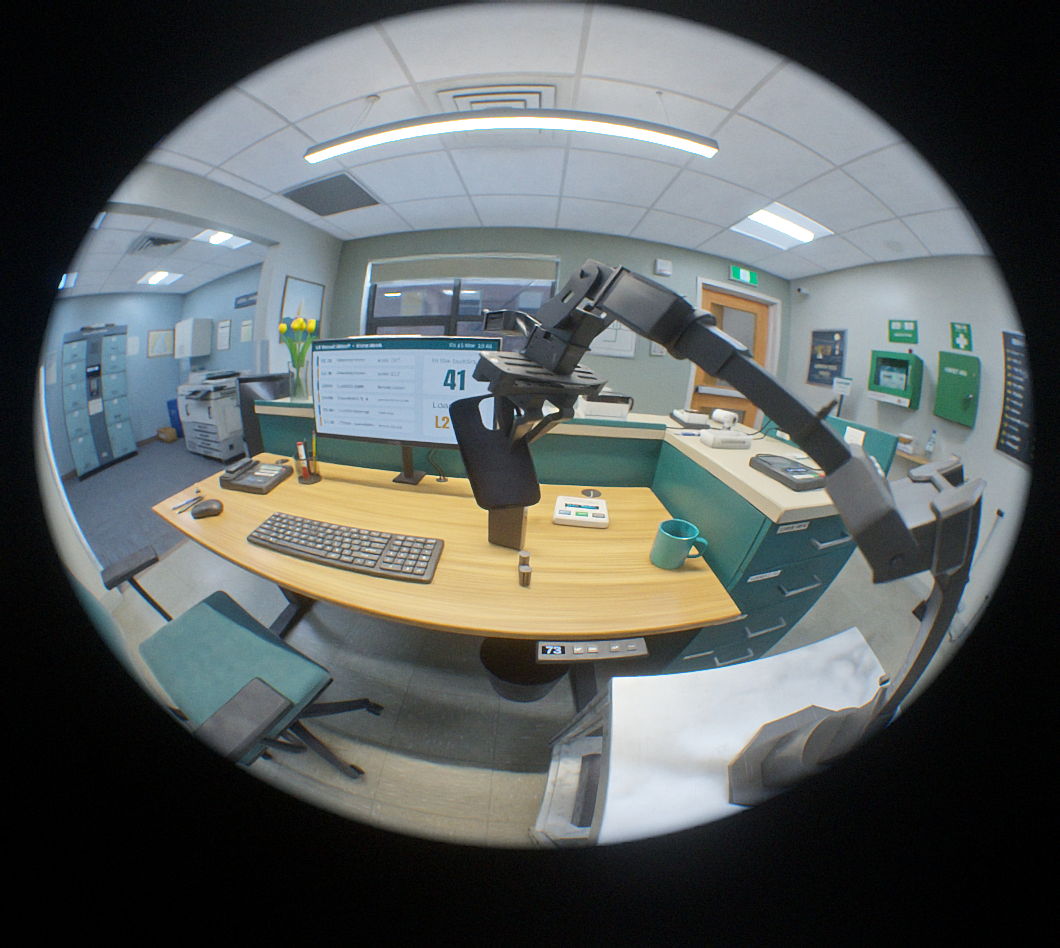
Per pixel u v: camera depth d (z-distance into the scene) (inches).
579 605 16.99
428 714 20.13
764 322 95.23
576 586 18.99
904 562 2.08
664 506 33.67
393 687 23.62
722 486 22.65
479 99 21.30
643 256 86.60
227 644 10.31
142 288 45.25
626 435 36.24
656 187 49.19
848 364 63.10
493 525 23.04
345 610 36.60
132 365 57.64
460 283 94.41
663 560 20.60
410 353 27.95
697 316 6.70
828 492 4.19
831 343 69.63
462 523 26.71
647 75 11.78
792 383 92.78
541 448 37.23
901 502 3.12
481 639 36.22
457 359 28.12
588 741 14.82
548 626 14.99
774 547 16.45
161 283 54.59
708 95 12.70
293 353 37.84
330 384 28.82
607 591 18.40
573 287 9.26
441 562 20.63
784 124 11.83
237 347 94.82
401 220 73.98
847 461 3.98
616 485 38.55
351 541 20.30
